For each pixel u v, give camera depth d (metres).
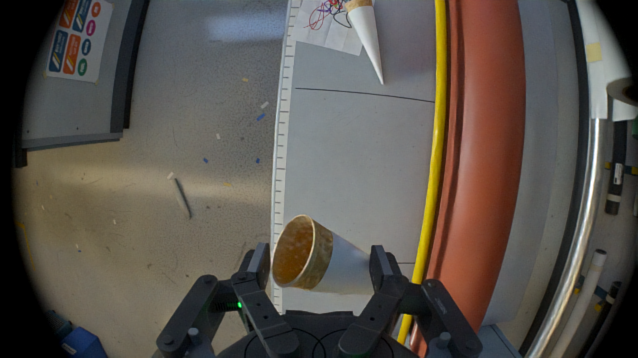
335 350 0.097
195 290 0.125
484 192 0.358
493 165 0.349
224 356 0.089
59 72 0.686
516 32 0.318
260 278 0.154
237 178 1.406
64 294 1.560
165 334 0.092
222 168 1.398
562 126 1.368
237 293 0.128
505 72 0.326
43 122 0.652
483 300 0.380
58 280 1.538
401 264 0.526
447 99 0.488
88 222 1.446
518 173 0.356
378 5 0.453
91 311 1.572
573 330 1.030
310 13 0.455
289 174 0.499
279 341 0.092
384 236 0.517
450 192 0.402
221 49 1.305
